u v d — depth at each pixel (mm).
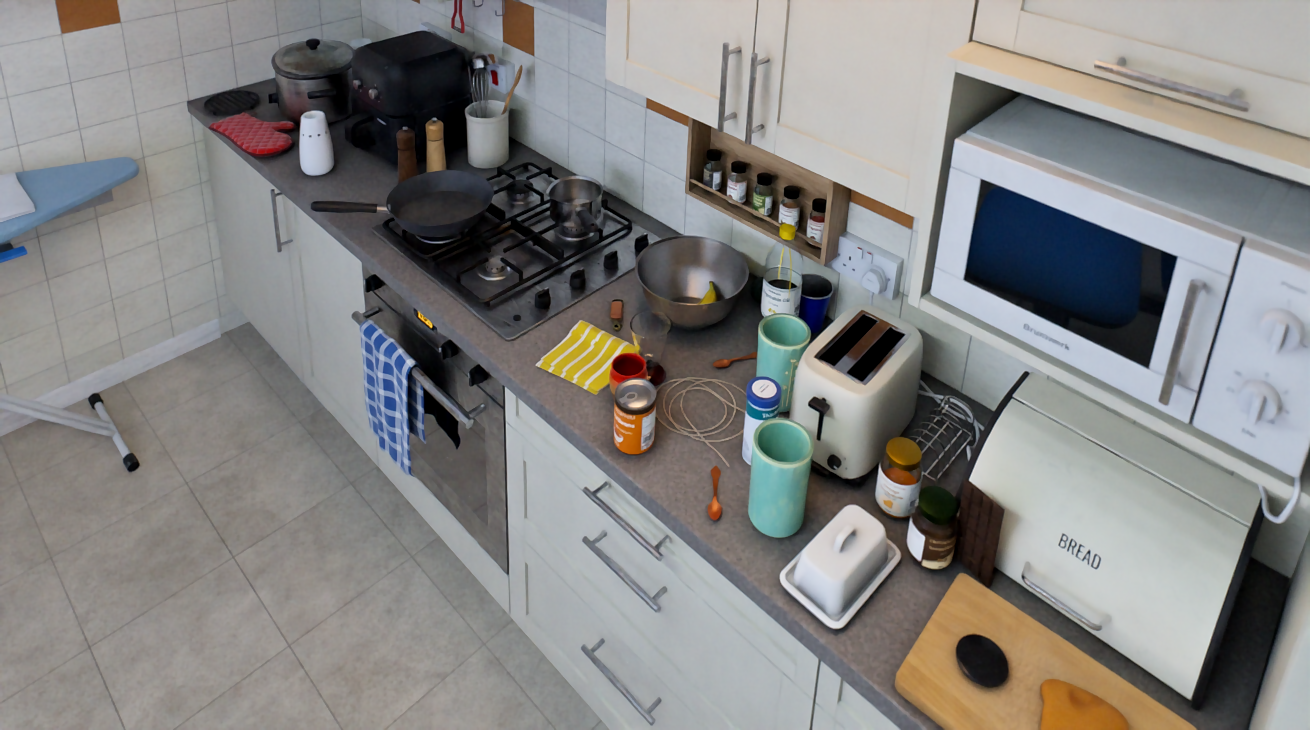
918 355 1616
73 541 2353
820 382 1525
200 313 3055
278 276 2685
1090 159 1164
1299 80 993
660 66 1714
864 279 1809
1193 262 1028
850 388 1503
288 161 2510
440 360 2030
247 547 2360
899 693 1215
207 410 2798
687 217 2226
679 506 1487
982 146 1189
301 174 2446
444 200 2260
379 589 2266
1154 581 1264
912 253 1780
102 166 2499
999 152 1175
